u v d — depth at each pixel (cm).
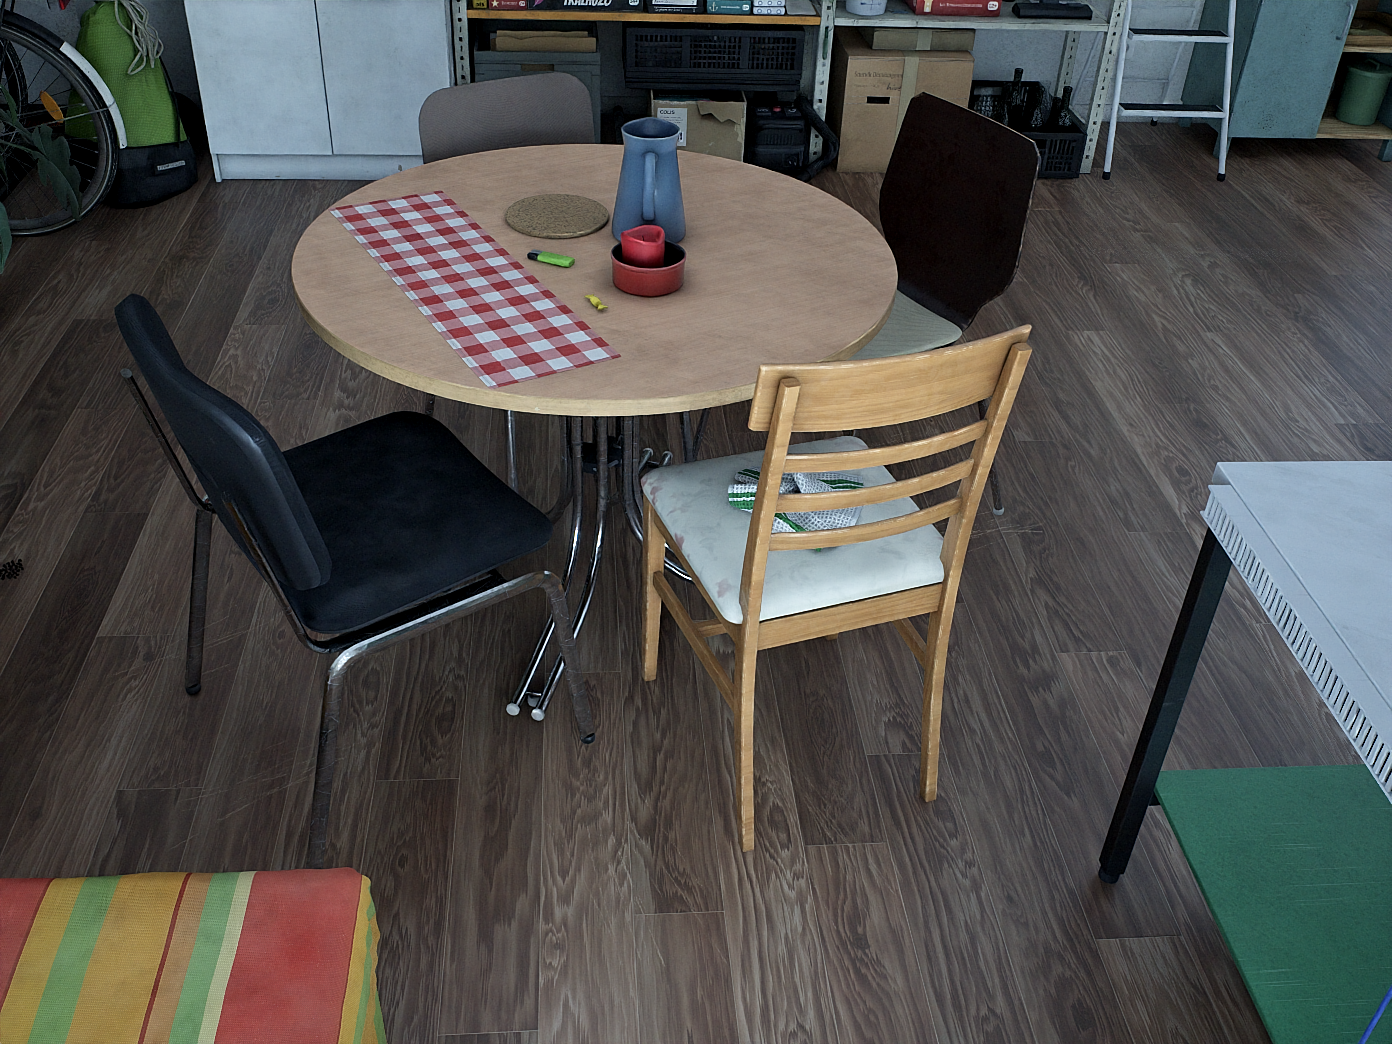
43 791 223.0
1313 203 468.7
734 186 261.8
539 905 208.5
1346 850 194.5
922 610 211.8
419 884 210.8
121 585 268.2
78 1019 139.2
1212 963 204.8
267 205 427.8
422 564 202.2
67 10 447.5
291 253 399.1
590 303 217.5
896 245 295.7
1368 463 174.8
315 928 149.6
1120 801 208.7
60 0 353.2
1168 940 208.0
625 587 274.7
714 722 243.5
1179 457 325.5
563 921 206.2
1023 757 239.5
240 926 149.2
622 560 282.1
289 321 363.6
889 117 462.7
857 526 192.3
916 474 314.2
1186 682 190.9
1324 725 249.5
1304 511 164.9
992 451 191.5
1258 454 328.2
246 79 421.7
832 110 480.0
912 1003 196.8
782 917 208.6
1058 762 238.8
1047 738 243.7
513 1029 190.6
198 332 356.4
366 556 204.4
